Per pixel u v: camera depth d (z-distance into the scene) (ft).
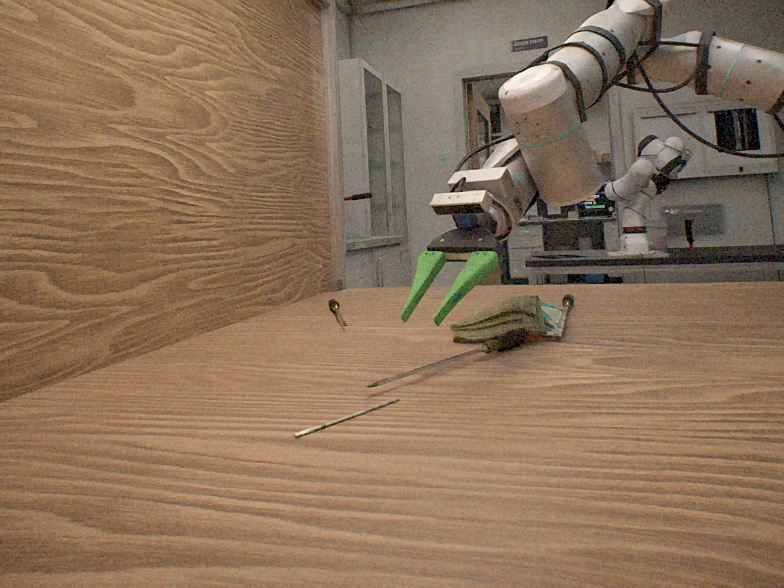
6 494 1.596
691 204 12.290
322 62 6.287
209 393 2.445
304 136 5.674
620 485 1.440
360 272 8.387
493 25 13.768
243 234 4.449
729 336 3.042
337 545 1.232
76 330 2.878
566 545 1.190
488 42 13.771
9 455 1.869
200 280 3.888
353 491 1.479
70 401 2.427
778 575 1.106
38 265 2.695
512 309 3.232
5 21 2.624
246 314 4.417
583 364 2.615
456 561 1.153
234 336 3.728
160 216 3.545
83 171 2.995
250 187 4.599
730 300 4.215
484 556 1.165
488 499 1.402
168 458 1.756
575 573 1.098
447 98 13.949
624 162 12.720
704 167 12.045
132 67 3.405
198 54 4.057
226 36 4.431
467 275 2.479
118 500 1.495
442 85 14.009
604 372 2.469
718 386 2.200
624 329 3.353
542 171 2.880
